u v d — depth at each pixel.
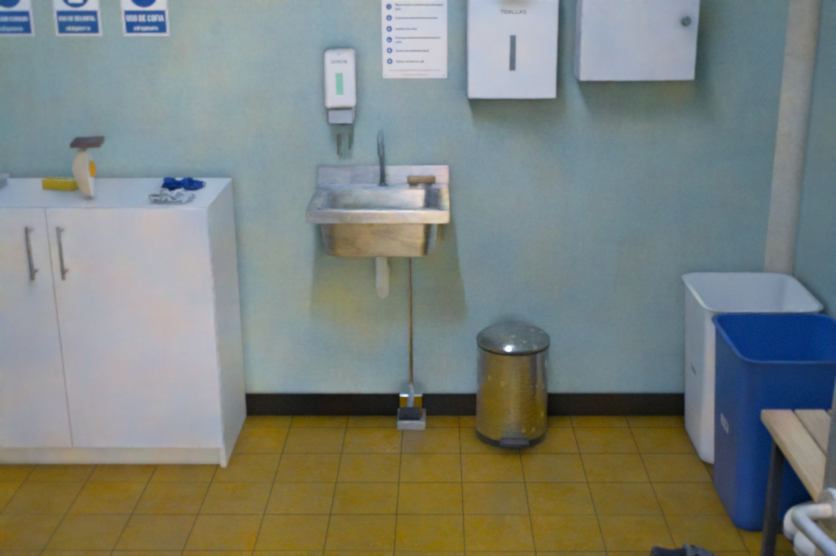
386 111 3.585
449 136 3.609
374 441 3.726
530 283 3.765
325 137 3.614
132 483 3.451
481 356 3.637
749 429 3.040
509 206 3.680
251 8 3.487
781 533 2.908
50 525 3.210
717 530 3.166
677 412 3.902
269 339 3.840
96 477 3.490
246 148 3.629
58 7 3.492
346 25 3.500
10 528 3.195
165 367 3.421
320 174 3.641
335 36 3.512
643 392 3.887
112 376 3.433
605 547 3.082
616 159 3.626
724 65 3.526
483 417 3.690
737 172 3.635
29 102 3.589
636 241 3.713
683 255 3.727
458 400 3.897
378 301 3.792
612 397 3.887
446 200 3.422
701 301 3.430
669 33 3.350
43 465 3.570
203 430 3.488
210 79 3.559
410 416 3.575
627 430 3.798
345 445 3.698
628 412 3.904
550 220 3.694
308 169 3.649
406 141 3.615
